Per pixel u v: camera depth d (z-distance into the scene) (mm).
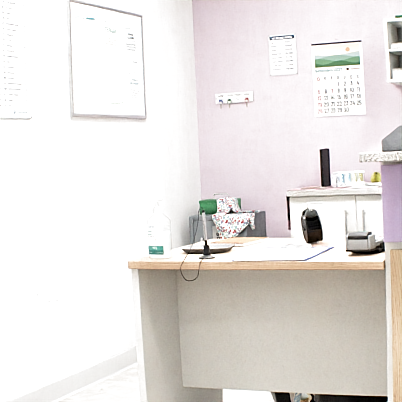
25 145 3794
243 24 5288
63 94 4079
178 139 5193
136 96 4706
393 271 2462
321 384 2857
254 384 2945
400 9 4928
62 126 4068
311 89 5159
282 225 5281
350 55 5052
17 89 3729
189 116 5338
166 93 5062
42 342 3865
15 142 3726
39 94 3897
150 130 4874
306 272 2852
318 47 5120
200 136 5441
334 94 5104
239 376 2963
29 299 3789
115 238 4496
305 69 5164
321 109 5139
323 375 2852
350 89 5067
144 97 4788
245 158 5341
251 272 2922
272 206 5297
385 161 2257
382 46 4983
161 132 4995
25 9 3781
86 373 4178
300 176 5219
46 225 3930
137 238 4709
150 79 4885
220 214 5034
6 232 3653
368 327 2786
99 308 4329
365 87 5038
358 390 2811
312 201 4749
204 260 2693
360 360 2802
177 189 5166
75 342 4116
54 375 3940
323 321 2841
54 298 3969
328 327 2836
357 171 4934
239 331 2952
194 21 5406
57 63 4033
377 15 4981
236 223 4997
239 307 2947
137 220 4714
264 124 5281
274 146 5267
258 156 5309
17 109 3728
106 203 4423
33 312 3813
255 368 2940
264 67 5257
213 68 5379
